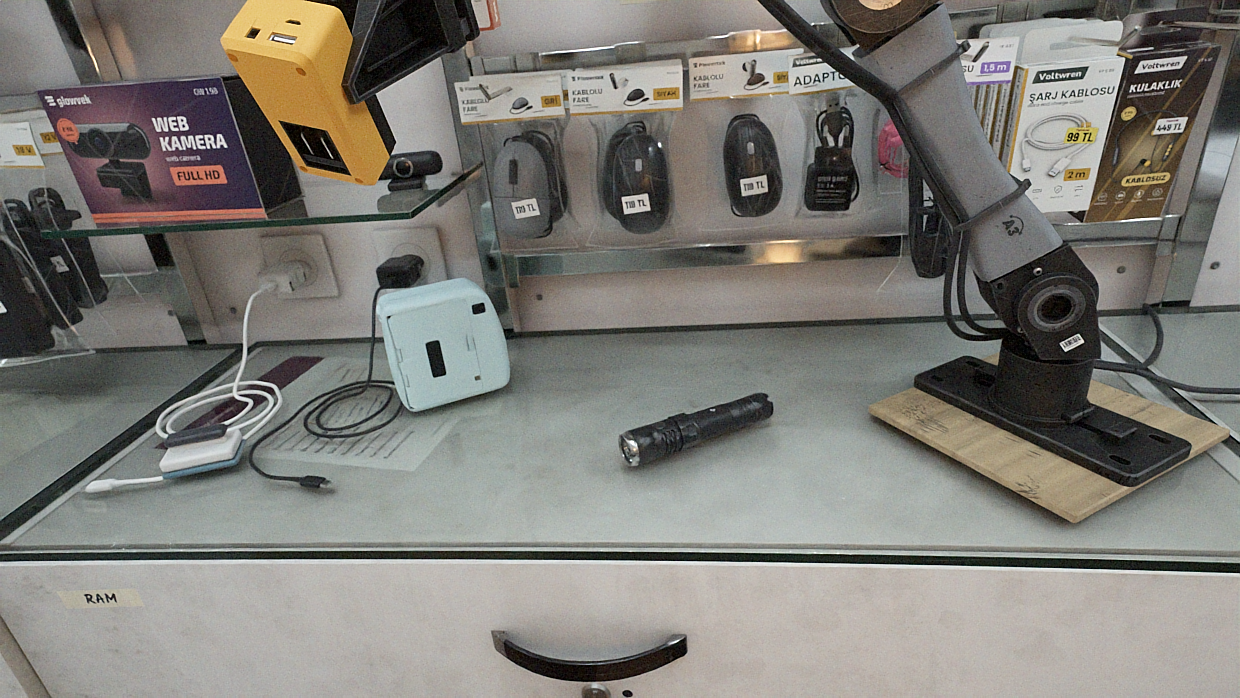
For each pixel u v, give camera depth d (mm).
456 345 709
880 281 845
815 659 538
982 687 531
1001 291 534
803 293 862
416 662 589
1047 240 513
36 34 830
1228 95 698
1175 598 477
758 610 523
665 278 873
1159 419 584
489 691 595
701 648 547
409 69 414
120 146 723
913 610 507
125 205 753
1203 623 483
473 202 827
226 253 925
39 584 595
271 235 907
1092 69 584
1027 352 569
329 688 615
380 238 882
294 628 587
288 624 586
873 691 545
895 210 807
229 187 719
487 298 708
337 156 431
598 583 530
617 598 534
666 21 748
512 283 871
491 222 835
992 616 501
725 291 872
